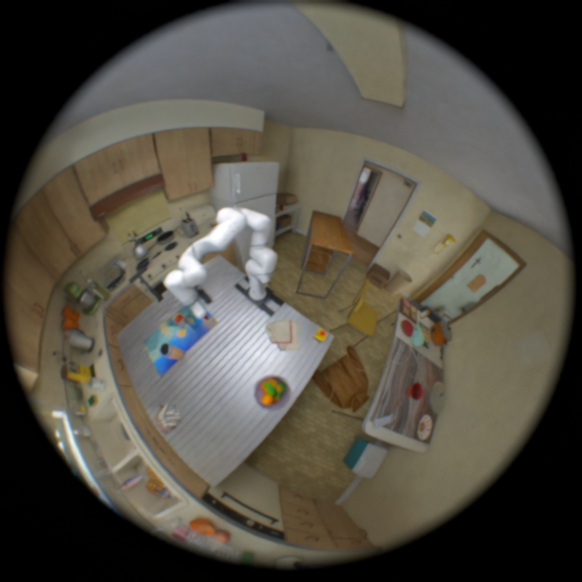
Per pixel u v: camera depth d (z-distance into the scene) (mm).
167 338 685
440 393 506
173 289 359
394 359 867
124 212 739
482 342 445
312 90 441
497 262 669
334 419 1037
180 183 961
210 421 453
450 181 827
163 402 427
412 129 474
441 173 863
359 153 1477
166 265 1105
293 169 2343
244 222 472
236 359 717
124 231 836
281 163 2202
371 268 2523
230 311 919
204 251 483
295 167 2288
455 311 1635
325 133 1509
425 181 1111
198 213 1439
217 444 367
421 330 984
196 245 439
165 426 313
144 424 296
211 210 1556
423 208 1369
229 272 1147
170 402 448
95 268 633
